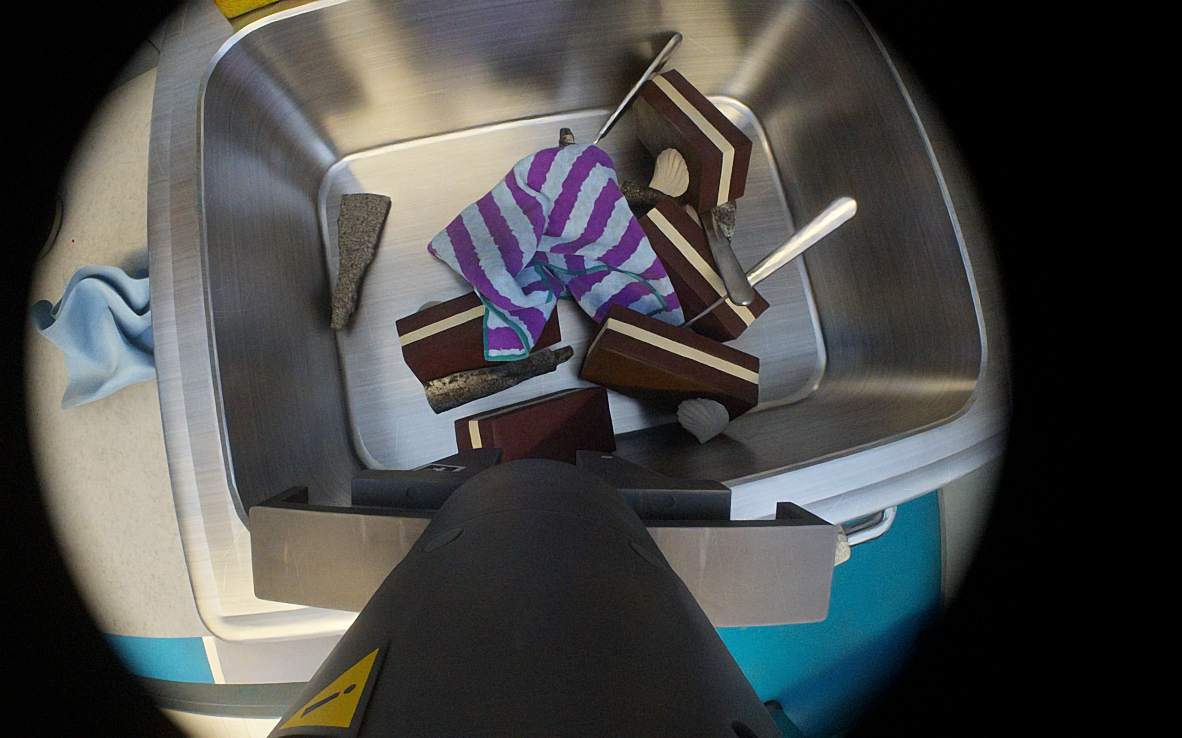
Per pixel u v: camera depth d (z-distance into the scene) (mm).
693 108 316
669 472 256
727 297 316
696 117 311
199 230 227
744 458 251
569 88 362
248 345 253
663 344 305
